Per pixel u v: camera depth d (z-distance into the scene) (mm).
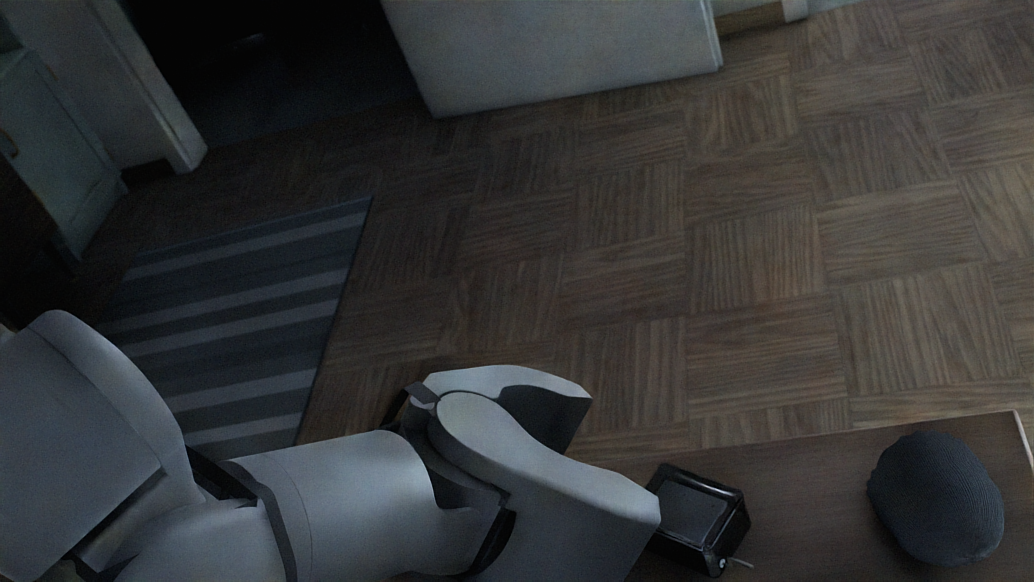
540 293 2390
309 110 3616
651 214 2473
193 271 3017
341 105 3557
